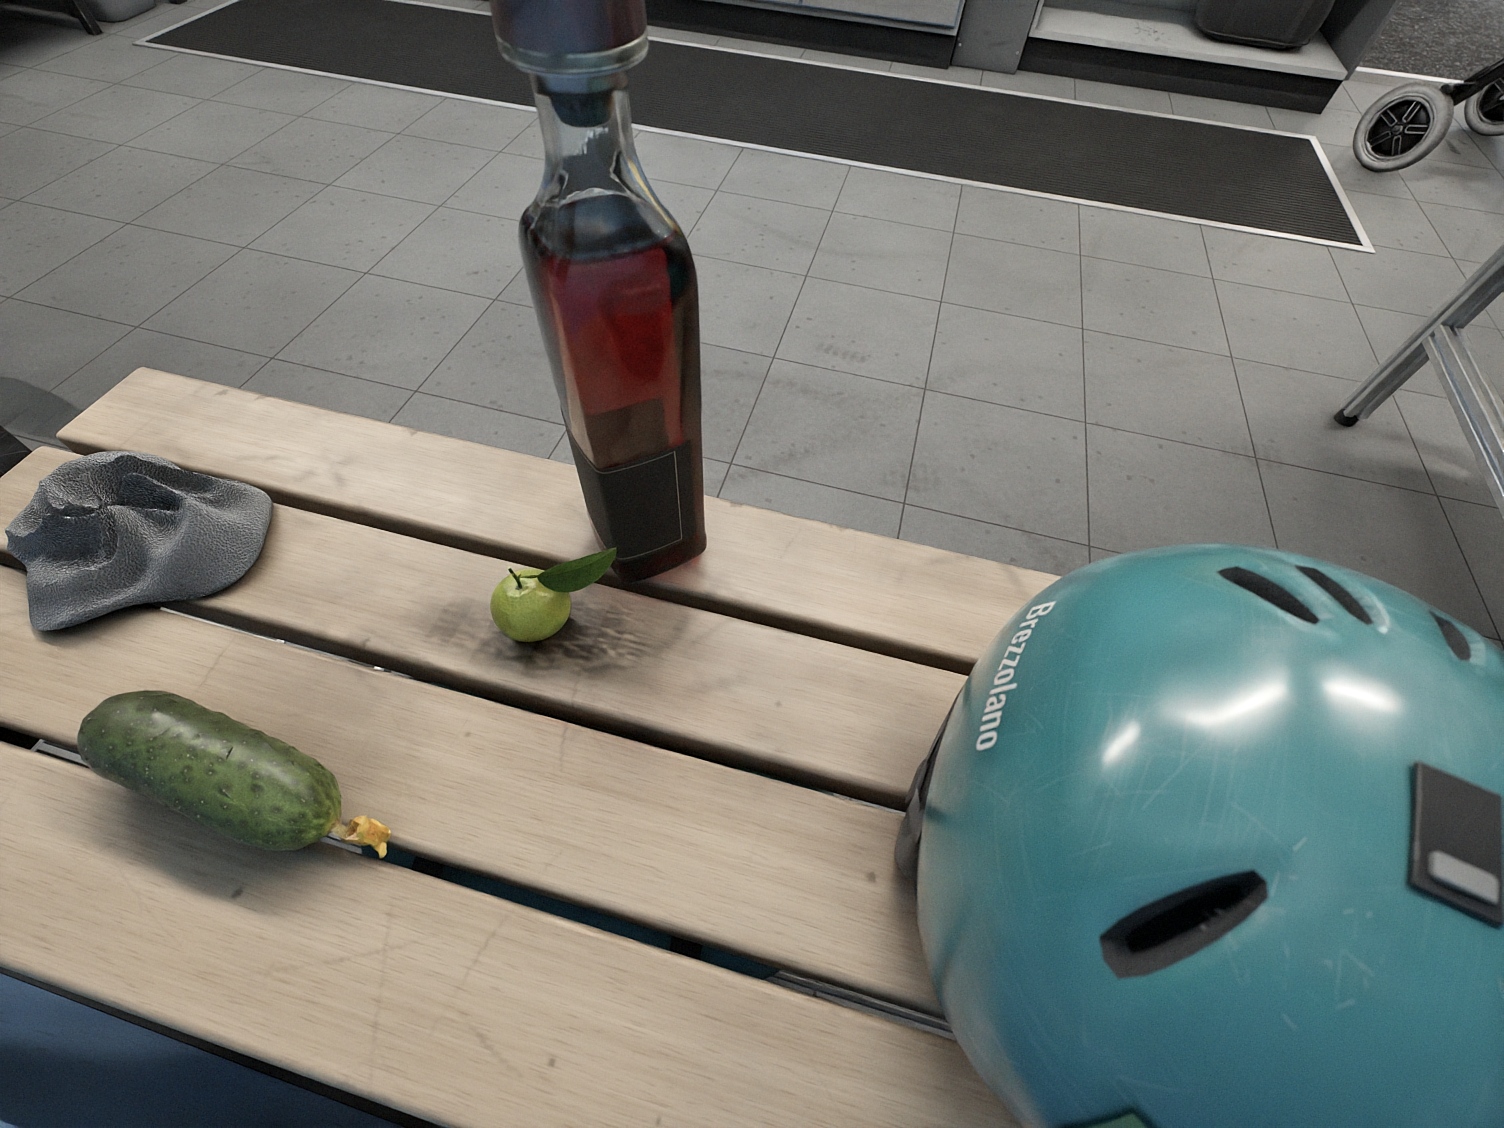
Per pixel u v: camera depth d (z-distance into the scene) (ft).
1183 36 6.885
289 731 1.210
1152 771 0.628
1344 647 0.648
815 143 5.986
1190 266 5.048
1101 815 0.633
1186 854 0.581
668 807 1.159
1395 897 0.522
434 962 1.014
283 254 4.671
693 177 5.547
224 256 4.629
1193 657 0.683
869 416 3.945
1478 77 5.421
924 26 6.825
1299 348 4.501
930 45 7.014
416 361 4.070
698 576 1.441
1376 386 3.824
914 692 1.303
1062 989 0.618
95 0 6.820
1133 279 4.913
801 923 1.064
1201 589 0.753
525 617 1.237
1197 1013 0.543
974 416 3.981
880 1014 2.241
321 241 4.783
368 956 1.015
